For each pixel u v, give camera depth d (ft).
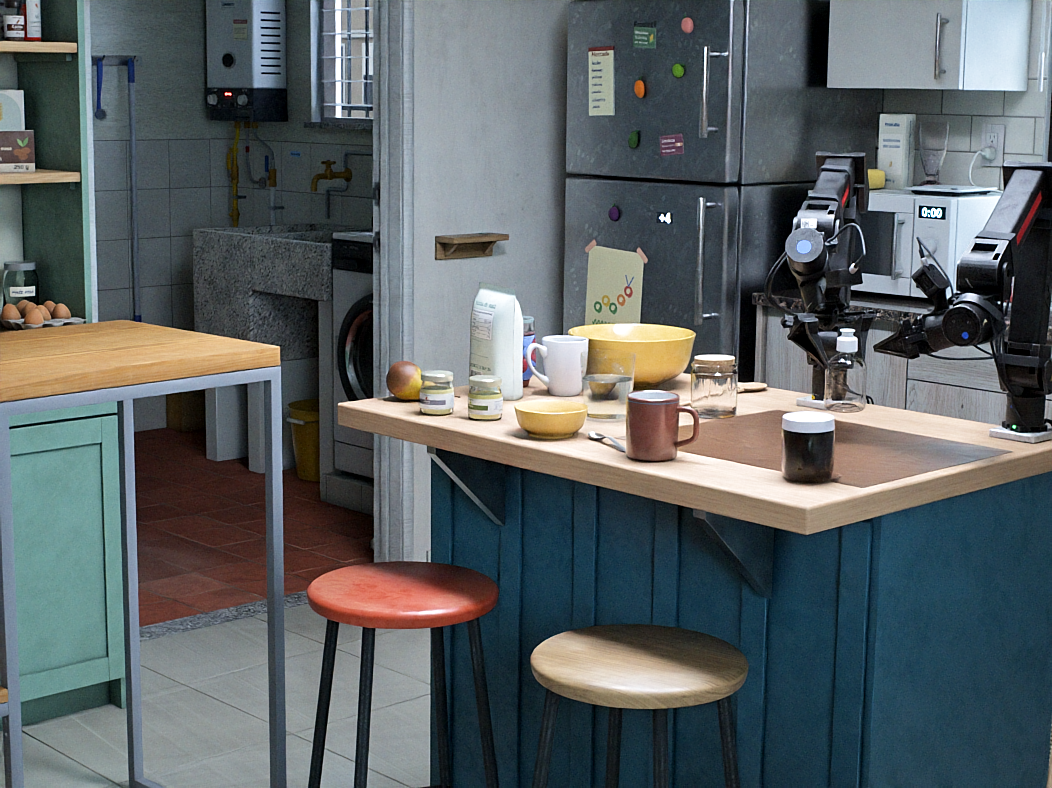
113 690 13.826
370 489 20.004
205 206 24.994
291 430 21.858
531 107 17.759
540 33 17.711
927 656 8.832
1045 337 9.393
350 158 23.120
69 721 13.478
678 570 9.380
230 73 23.827
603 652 8.562
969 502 8.910
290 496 20.949
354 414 10.209
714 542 9.188
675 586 9.387
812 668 8.805
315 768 10.032
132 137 23.868
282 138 24.154
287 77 23.925
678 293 16.145
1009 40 15.577
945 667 8.961
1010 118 16.076
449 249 17.115
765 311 15.877
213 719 13.568
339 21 23.738
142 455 23.157
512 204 17.756
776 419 9.954
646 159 16.252
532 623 10.278
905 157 16.110
